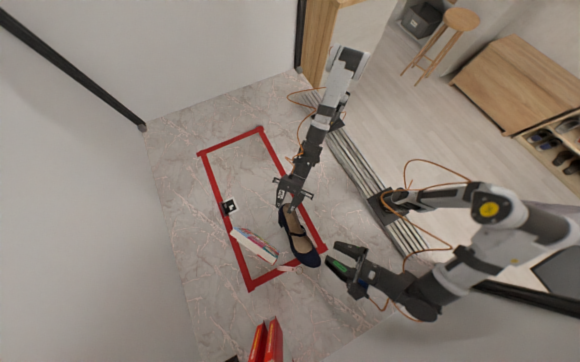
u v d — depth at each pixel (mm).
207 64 740
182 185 739
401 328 512
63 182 396
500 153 1734
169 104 822
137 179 644
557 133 1522
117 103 693
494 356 345
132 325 398
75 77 566
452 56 1880
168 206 709
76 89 560
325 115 448
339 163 770
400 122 1864
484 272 286
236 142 808
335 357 528
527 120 1602
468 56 1922
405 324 518
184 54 670
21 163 339
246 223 685
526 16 1578
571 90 1412
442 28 1596
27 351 249
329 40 1285
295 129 830
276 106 877
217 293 606
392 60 2175
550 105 1454
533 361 311
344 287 610
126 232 495
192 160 778
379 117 1887
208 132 827
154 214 645
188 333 543
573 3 1367
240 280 619
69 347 289
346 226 679
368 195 689
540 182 1631
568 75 1466
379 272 444
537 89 1480
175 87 765
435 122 1862
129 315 402
